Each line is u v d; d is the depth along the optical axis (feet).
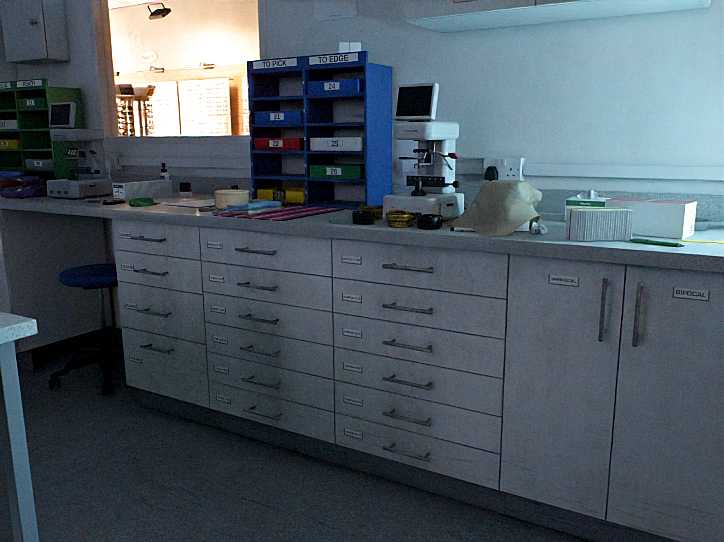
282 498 7.051
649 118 6.958
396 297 6.650
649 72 6.878
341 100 8.776
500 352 6.160
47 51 11.312
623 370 5.592
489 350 6.216
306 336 7.368
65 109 9.837
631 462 5.702
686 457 5.453
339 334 7.118
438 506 6.877
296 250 7.216
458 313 6.316
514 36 7.538
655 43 6.799
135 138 11.168
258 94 8.910
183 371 8.576
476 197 6.578
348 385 7.183
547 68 7.411
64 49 11.574
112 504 6.959
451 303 6.335
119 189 9.445
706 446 5.354
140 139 11.108
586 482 5.952
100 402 9.646
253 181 9.009
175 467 7.730
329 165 8.297
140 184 9.615
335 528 6.504
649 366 5.474
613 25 6.975
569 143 7.437
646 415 5.561
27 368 10.954
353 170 8.115
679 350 5.327
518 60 7.564
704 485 5.419
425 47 8.131
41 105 11.132
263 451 8.107
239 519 6.669
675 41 6.700
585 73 7.210
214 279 7.962
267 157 9.210
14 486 3.943
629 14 6.832
